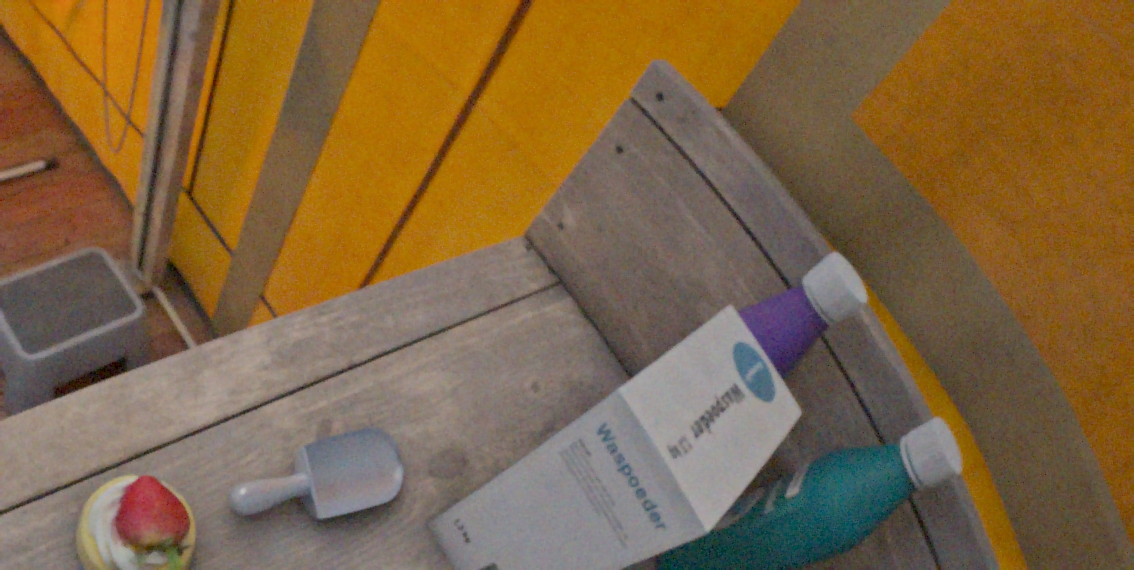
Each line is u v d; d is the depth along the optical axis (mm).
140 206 1433
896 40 194
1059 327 152
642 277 474
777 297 302
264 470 471
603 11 434
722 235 381
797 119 301
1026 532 201
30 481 460
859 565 332
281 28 876
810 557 308
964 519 232
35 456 467
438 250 806
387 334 525
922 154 213
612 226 483
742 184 345
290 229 1108
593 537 313
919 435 224
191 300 1608
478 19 571
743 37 322
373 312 533
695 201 393
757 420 269
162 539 383
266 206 1140
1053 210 135
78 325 1317
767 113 324
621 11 416
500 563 397
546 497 338
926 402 281
